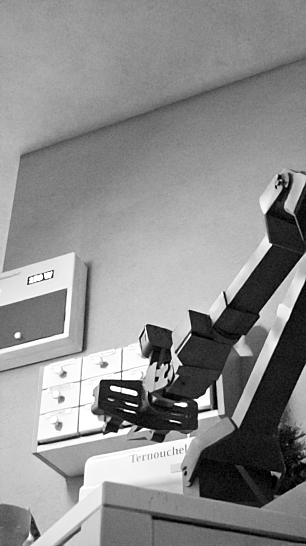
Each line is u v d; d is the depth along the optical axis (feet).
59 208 8.086
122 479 4.616
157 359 3.310
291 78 7.794
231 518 1.510
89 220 7.770
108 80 8.117
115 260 7.267
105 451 5.645
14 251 7.967
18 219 8.263
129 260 7.190
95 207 7.853
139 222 7.446
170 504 1.464
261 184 7.072
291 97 7.621
